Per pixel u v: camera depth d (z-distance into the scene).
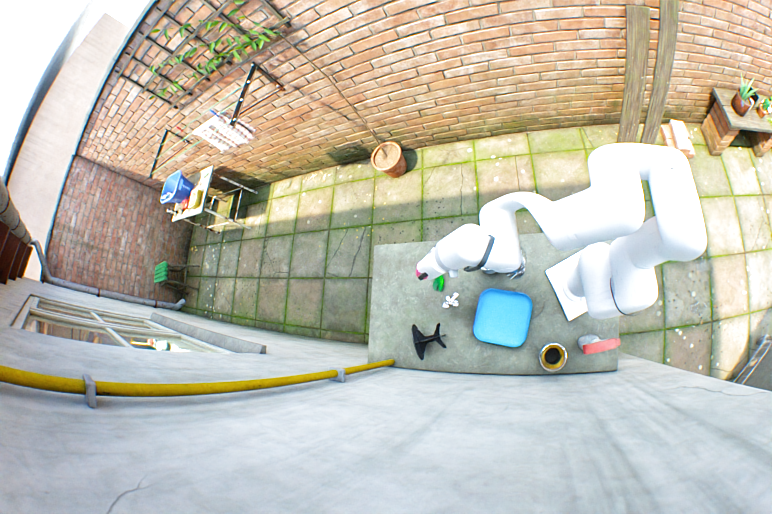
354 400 0.564
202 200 2.422
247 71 1.459
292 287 2.485
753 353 0.723
